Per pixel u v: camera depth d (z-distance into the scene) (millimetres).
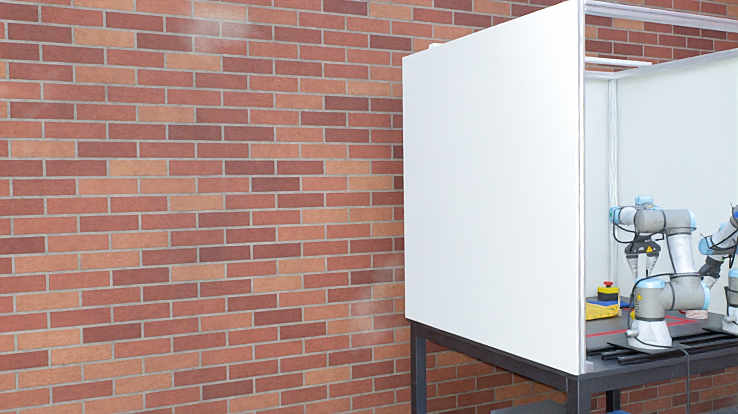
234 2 2774
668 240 2276
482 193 2359
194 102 2717
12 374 2471
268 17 2835
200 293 2746
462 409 3282
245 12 2794
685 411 3916
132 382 2646
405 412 3152
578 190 1964
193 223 2728
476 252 2400
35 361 2502
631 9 2035
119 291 2617
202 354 2756
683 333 2496
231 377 2808
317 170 2942
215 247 2767
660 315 2180
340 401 3014
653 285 2174
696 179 2931
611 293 3208
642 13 2064
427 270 2696
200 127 2730
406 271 2845
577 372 1979
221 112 2763
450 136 2526
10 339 2466
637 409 3760
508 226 2237
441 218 2595
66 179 2530
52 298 2520
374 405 3085
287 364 2907
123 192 2614
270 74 2844
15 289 2469
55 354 2529
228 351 2800
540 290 2106
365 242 3046
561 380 2058
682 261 2222
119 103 2600
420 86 2705
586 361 2022
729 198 2797
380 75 3056
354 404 3043
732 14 3997
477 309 2404
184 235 2714
